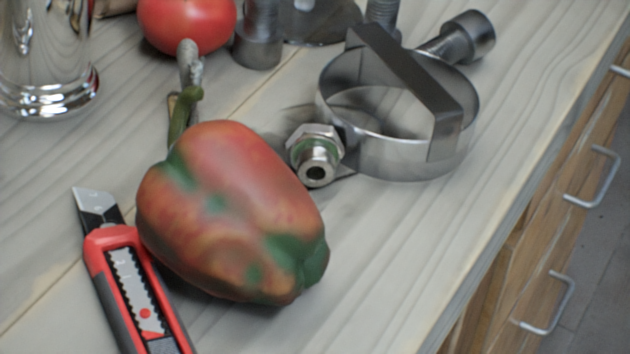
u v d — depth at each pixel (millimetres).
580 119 1001
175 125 558
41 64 625
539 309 1407
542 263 1187
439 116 613
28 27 607
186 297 556
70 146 631
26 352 518
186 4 671
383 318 560
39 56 621
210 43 684
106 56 698
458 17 722
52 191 601
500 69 737
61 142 632
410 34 756
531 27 781
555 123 700
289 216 520
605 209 2080
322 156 609
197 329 541
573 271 1945
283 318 553
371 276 581
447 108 617
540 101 715
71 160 622
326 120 640
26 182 604
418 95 623
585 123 1086
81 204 584
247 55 699
